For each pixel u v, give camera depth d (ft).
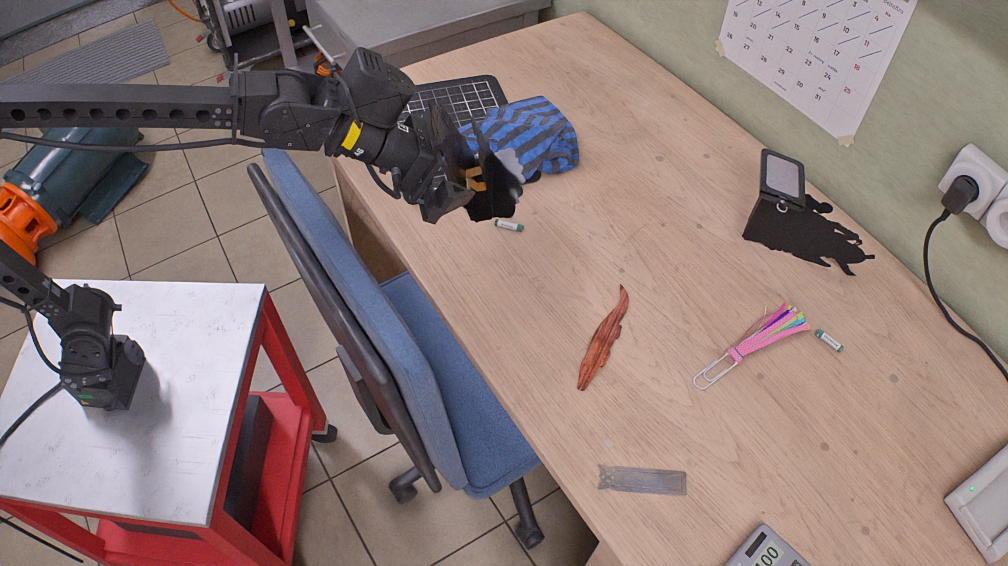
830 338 2.637
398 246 2.953
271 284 5.859
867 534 2.132
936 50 2.346
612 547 2.130
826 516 2.183
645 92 3.743
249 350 3.173
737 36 3.304
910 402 2.476
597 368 2.559
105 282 3.377
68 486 2.629
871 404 2.474
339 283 2.301
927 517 2.159
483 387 3.543
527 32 4.130
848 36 2.705
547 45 4.035
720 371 2.572
